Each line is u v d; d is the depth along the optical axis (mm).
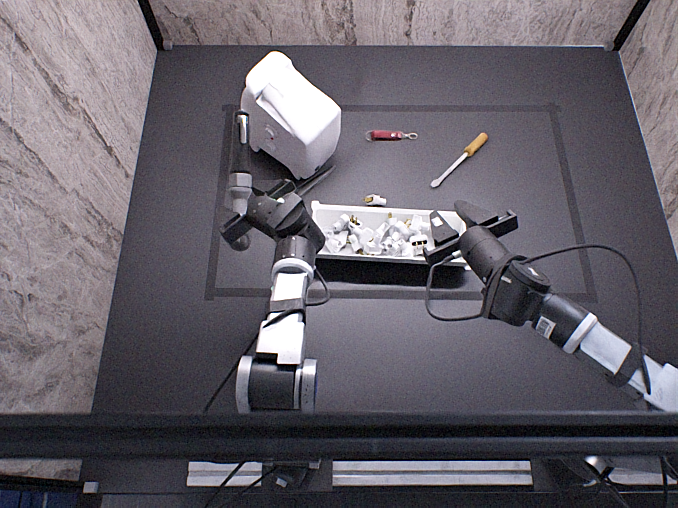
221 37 1472
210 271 1217
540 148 1361
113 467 1047
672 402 628
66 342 992
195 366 1129
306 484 991
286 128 1154
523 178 1324
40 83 906
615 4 1379
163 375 1121
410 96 1426
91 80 1093
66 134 993
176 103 1412
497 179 1322
